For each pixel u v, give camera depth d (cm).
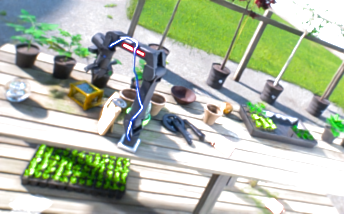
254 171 146.1
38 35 133.8
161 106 149.3
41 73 147.1
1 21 330.7
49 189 147.0
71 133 118.9
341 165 190.0
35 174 143.7
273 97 429.3
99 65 126.9
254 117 181.4
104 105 144.6
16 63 143.5
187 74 410.6
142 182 175.0
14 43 300.7
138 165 187.0
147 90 115.6
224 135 166.4
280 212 200.2
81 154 167.2
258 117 182.8
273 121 207.6
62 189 148.7
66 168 156.4
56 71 146.5
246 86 463.2
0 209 130.2
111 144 122.5
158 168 191.4
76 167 158.0
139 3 384.1
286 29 442.3
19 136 107.4
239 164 146.2
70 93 137.3
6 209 130.9
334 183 166.7
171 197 173.7
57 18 401.3
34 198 139.8
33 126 114.0
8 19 341.6
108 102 134.2
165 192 175.2
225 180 139.8
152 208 163.4
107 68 132.3
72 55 327.1
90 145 117.2
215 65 410.8
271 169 153.7
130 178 174.0
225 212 180.3
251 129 174.9
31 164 147.6
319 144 205.0
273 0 376.8
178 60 444.5
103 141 122.2
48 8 420.0
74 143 114.8
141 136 134.9
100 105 143.3
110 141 123.8
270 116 207.7
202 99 193.8
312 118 455.1
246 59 452.4
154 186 175.9
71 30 385.0
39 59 157.7
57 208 140.0
